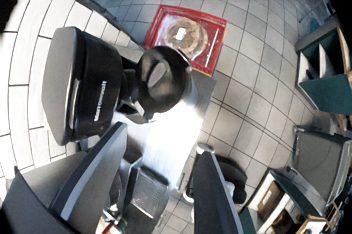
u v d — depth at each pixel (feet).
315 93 1.848
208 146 3.984
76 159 0.885
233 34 3.421
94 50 0.423
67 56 0.321
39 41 0.444
